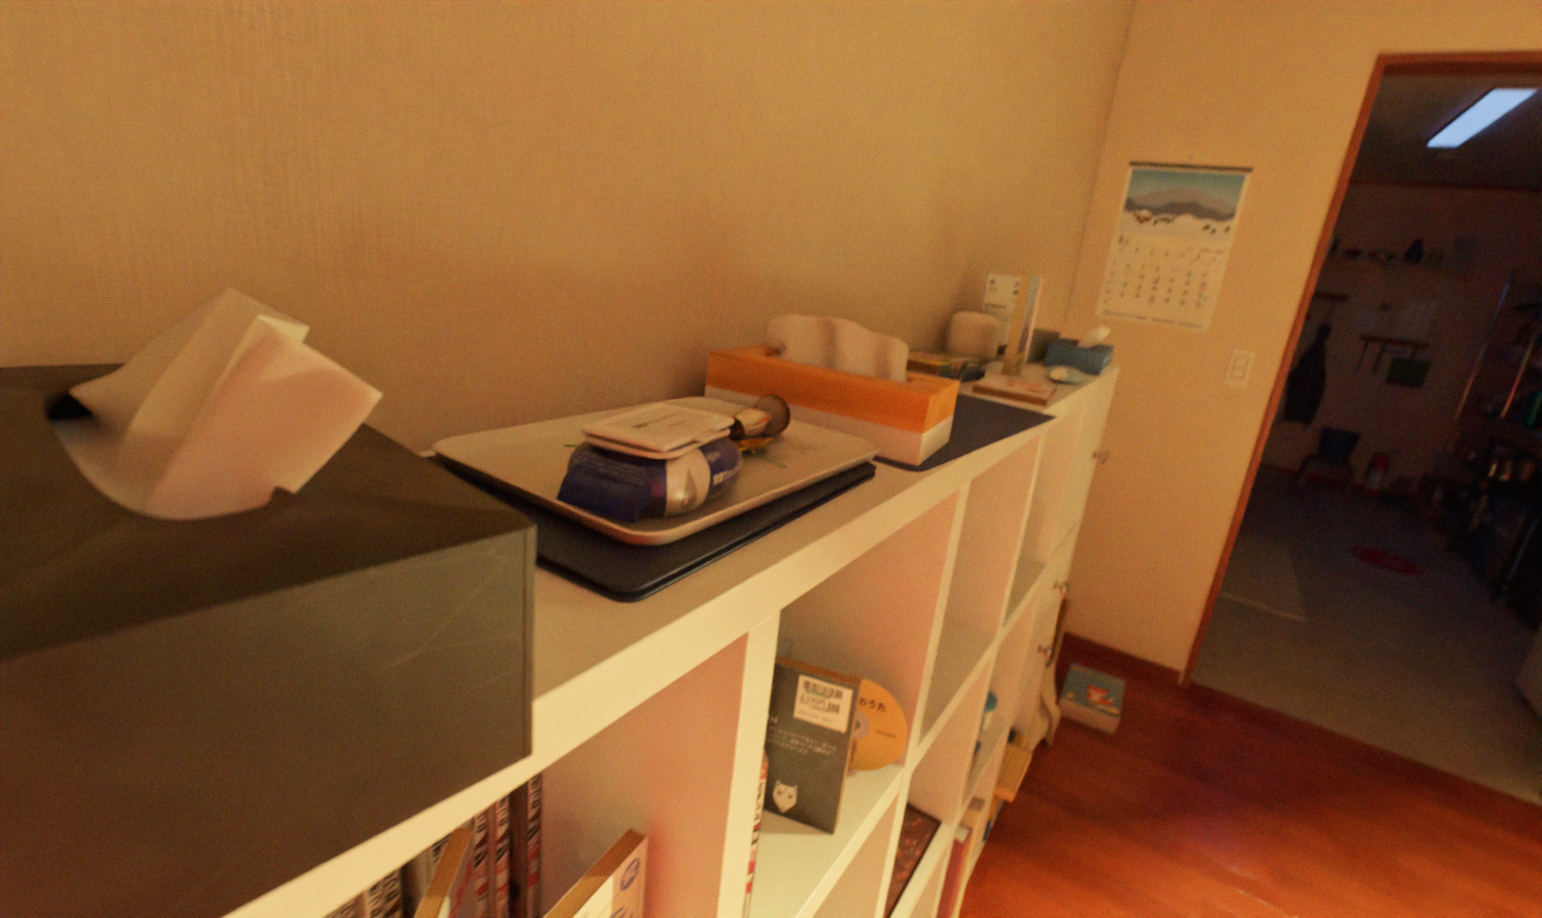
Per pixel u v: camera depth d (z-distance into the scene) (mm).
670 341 754
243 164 400
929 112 1161
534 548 220
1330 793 2081
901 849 1168
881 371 720
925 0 1054
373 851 223
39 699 137
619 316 681
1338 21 2025
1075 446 1374
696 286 768
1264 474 5977
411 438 529
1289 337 2208
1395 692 2701
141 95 358
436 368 532
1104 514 2605
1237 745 2253
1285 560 3960
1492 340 5269
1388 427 5676
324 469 230
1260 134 2164
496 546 209
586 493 409
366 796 197
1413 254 5302
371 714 192
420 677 201
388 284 486
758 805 555
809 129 878
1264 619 3193
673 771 462
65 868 147
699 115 706
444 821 245
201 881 169
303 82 415
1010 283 1433
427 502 215
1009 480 1073
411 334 509
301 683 175
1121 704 2400
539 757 280
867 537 529
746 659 412
